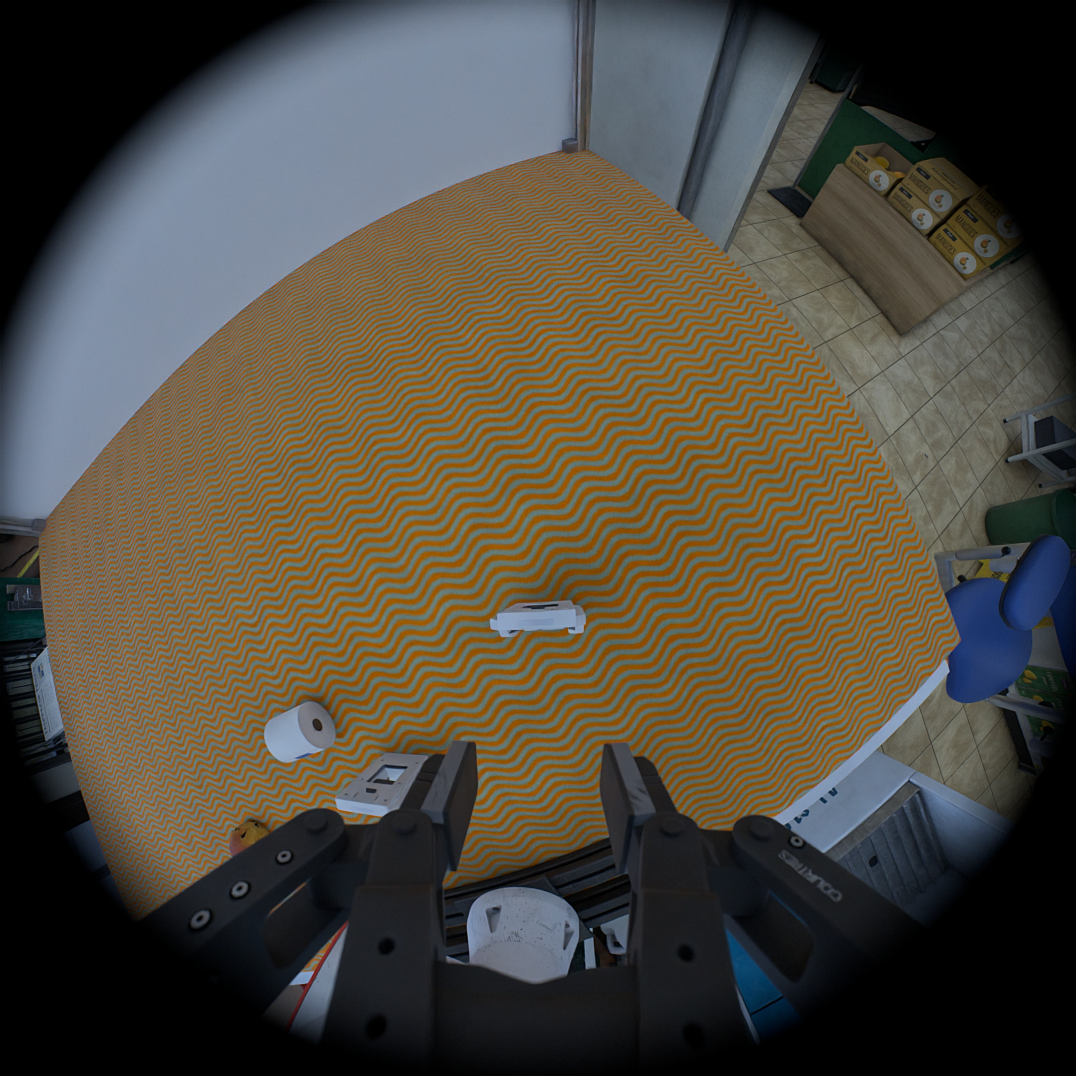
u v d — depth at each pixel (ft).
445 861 0.195
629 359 1.502
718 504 1.378
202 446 1.632
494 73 1.196
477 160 1.719
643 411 1.458
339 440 1.538
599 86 3.036
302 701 1.357
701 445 1.420
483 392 1.519
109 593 1.547
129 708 1.403
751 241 4.981
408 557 1.428
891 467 4.143
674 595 1.336
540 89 1.363
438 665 1.353
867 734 1.140
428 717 1.321
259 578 1.465
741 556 1.338
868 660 1.204
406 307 1.641
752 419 1.423
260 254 1.552
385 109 1.172
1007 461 3.886
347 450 1.526
